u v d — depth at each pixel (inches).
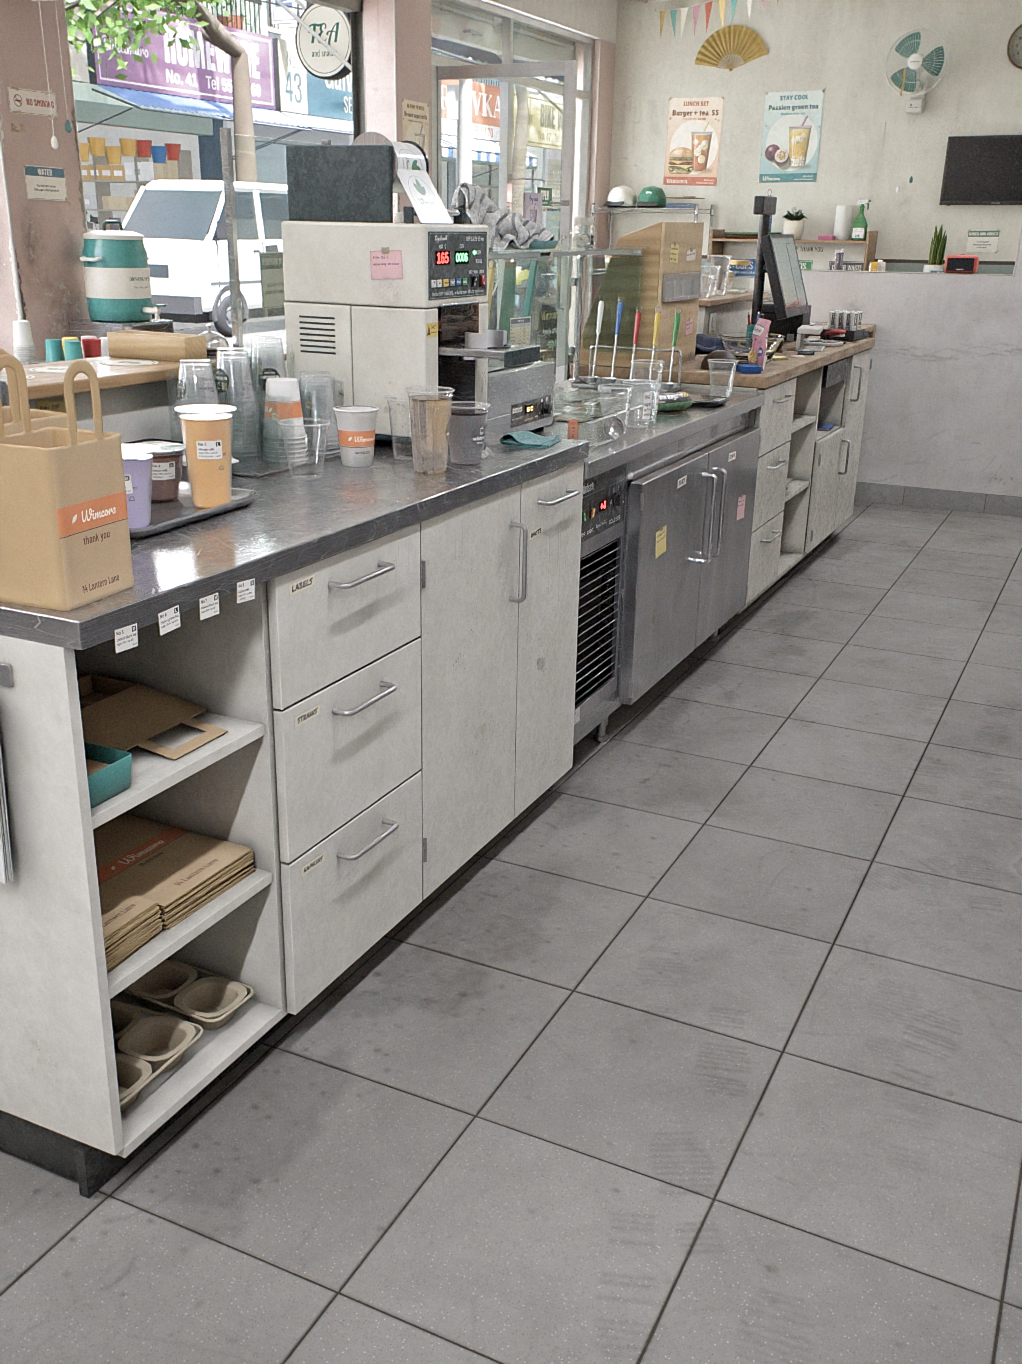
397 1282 68.59
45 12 191.00
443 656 96.00
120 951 71.16
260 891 82.62
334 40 285.94
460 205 133.98
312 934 85.45
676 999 93.77
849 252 363.48
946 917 105.71
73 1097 71.86
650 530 133.17
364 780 88.31
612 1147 78.75
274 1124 80.23
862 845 117.72
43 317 199.38
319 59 288.88
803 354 192.41
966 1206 74.75
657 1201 74.51
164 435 102.23
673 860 114.22
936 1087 84.88
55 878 66.94
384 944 100.32
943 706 152.37
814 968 98.04
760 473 170.69
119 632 63.08
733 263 222.80
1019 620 186.46
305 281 106.57
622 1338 65.47
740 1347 65.12
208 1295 67.65
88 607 62.76
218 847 81.20
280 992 84.58
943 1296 68.53
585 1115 81.49
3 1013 72.41
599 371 173.63
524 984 95.25
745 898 108.00
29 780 65.53
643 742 140.17
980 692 157.21
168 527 77.97
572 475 112.71
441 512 91.16
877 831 120.51
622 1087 84.16
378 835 91.44
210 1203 73.85
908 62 333.81
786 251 203.21
